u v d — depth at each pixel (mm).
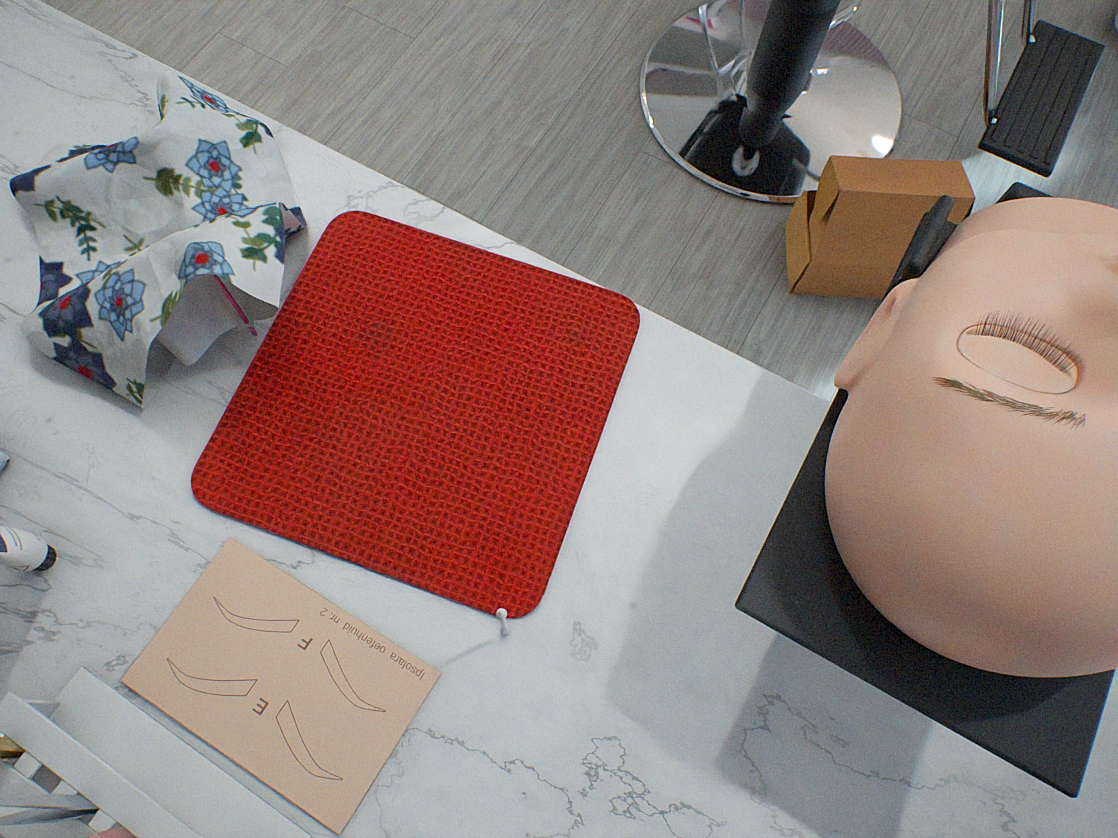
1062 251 325
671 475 500
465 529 481
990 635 298
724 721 448
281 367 517
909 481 302
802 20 1514
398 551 476
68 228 549
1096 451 276
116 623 460
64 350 490
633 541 484
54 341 489
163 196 543
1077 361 305
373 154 1689
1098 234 334
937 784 439
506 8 1848
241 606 462
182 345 491
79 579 468
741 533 487
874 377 339
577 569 477
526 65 1787
